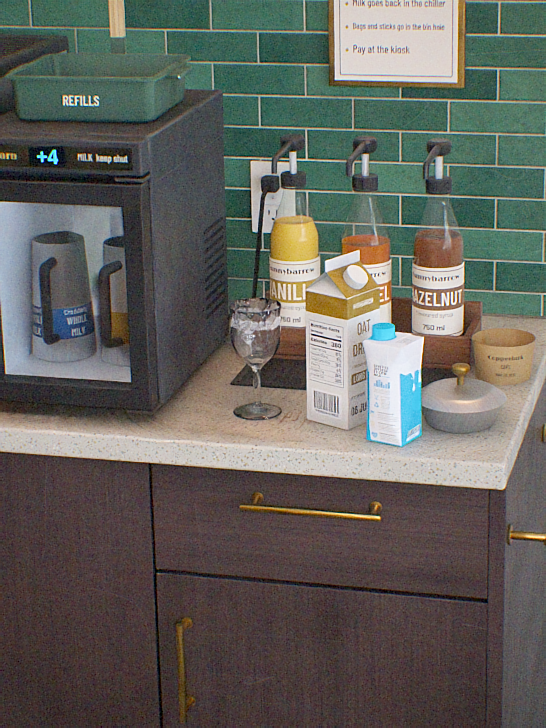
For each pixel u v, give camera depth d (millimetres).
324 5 2819
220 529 2477
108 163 2363
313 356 2430
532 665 2817
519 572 2565
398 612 2449
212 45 2883
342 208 2912
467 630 2431
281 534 2456
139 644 2564
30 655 2615
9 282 2528
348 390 2406
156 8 2887
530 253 2858
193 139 2559
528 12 2746
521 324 2858
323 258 2946
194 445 2398
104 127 2429
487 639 2429
